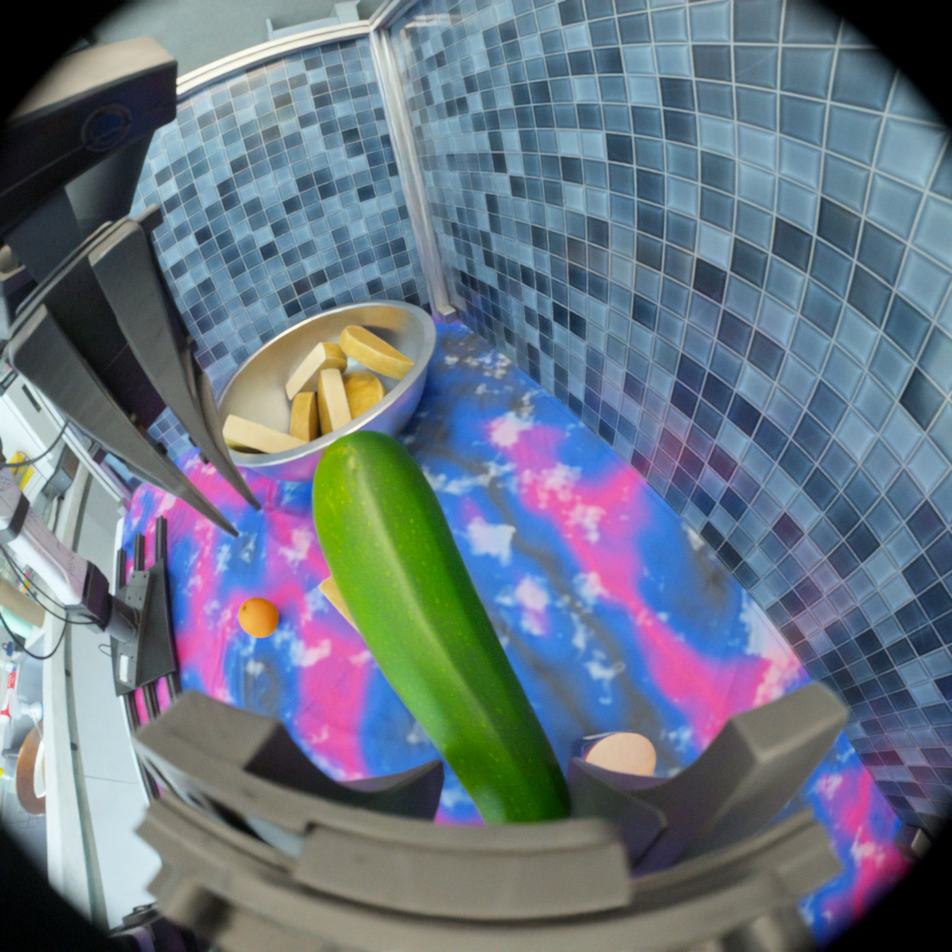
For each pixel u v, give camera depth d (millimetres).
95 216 66
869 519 159
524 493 466
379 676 352
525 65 191
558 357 492
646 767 178
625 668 322
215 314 516
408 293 701
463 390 597
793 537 251
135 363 105
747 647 300
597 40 118
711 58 74
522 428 530
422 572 124
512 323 552
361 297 657
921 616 102
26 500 170
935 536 92
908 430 106
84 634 570
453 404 580
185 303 465
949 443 73
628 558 393
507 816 90
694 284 241
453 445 529
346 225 541
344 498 130
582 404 499
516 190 355
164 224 341
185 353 126
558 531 428
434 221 577
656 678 309
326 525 131
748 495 293
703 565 370
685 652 317
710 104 108
